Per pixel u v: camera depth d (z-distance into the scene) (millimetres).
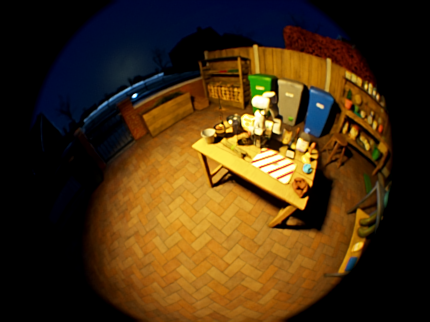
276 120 1122
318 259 428
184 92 2651
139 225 1085
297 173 613
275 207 1042
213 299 437
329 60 764
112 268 556
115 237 925
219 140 961
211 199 1259
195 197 1308
